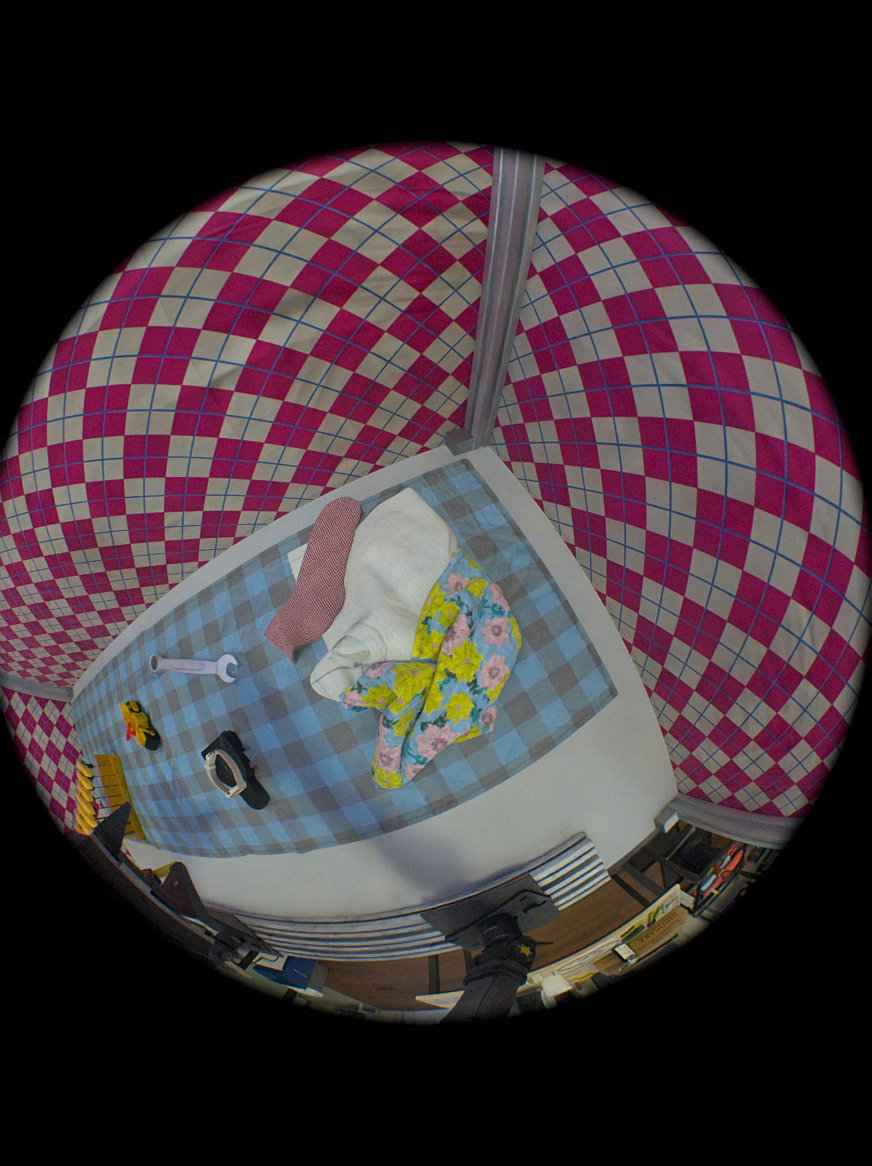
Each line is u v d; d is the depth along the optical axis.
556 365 0.249
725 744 0.180
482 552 0.427
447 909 0.205
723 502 0.148
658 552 0.258
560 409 0.293
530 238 0.111
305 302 0.160
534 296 0.191
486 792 0.317
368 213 0.074
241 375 0.199
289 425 0.302
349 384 0.292
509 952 0.092
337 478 0.445
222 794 0.292
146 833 0.199
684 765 0.269
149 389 0.130
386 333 0.241
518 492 0.465
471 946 0.153
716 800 0.171
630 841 0.257
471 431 0.473
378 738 0.299
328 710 0.354
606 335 0.162
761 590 0.127
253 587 0.409
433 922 0.192
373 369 0.286
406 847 0.286
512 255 0.139
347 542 0.419
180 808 0.262
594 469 0.299
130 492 0.205
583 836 0.266
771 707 0.107
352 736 0.343
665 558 0.250
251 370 0.202
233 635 0.383
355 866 0.268
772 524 0.098
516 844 0.283
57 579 0.149
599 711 0.350
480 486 0.466
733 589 0.164
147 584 0.349
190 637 0.378
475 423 0.431
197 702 0.343
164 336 0.093
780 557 0.096
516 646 0.347
